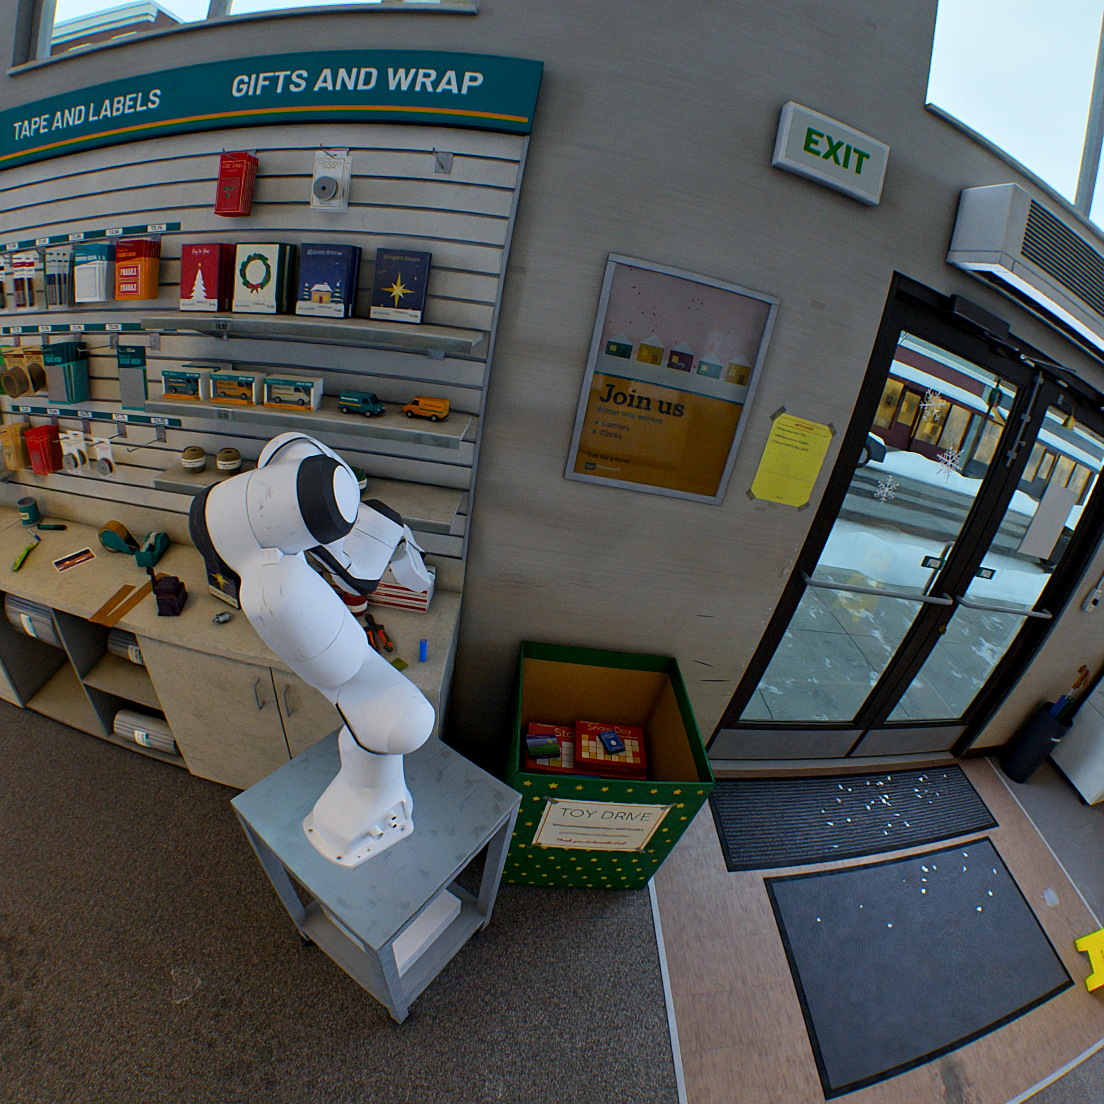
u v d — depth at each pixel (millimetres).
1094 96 822
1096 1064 670
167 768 1550
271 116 912
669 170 1067
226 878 1265
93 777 1376
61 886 973
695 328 1262
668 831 1364
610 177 1079
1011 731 2230
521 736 1924
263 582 494
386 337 1039
